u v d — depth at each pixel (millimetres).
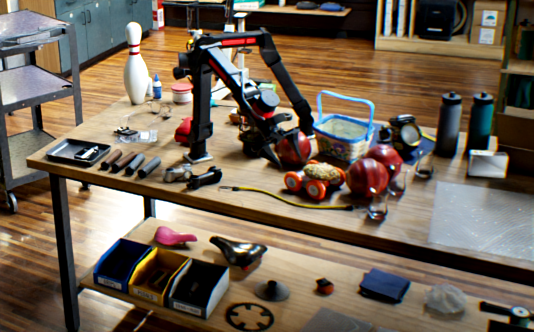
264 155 2020
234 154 2455
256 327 2468
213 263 2720
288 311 2534
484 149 2236
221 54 2201
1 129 3816
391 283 2585
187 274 2752
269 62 2420
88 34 6544
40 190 4228
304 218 1984
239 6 7078
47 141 4469
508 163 2118
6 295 3205
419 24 6376
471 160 2098
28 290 3227
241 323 2495
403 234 1846
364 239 1877
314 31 6953
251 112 2046
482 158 2083
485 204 1945
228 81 2136
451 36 6103
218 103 2970
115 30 6949
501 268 1671
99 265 2856
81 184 4251
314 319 2474
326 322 2450
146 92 3135
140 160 2429
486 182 2067
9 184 3945
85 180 2455
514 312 2246
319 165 2088
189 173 2307
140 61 2982
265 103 1979
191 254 2973
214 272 2732
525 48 3865
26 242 3650
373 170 2002
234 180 2261
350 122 2362
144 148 2586
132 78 2982
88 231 3697
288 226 2012
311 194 2085
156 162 2401
